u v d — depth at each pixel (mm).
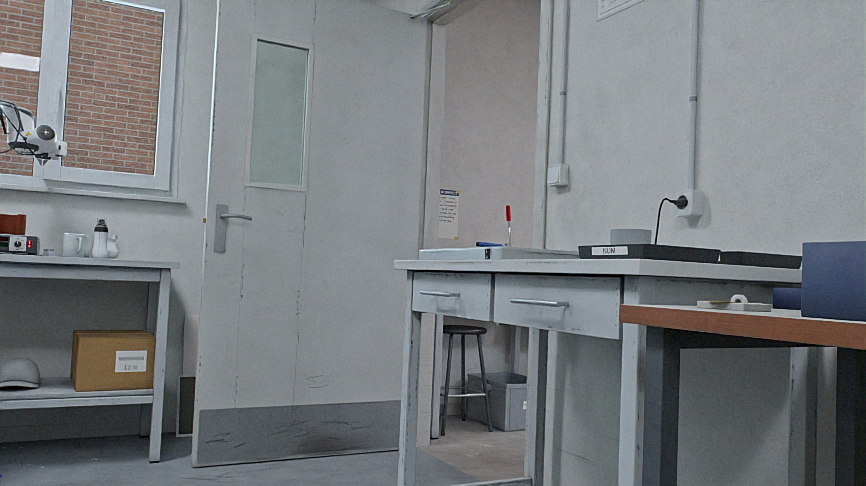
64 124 3362
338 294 3176
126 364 2935
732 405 1735
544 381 2321
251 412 2980
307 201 3116
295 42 3104
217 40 2947
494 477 2925
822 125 1568
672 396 1142
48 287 3254
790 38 1652
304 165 3111
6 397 2718
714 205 1820
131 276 2902
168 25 3553
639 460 1252
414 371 2101
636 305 1155
